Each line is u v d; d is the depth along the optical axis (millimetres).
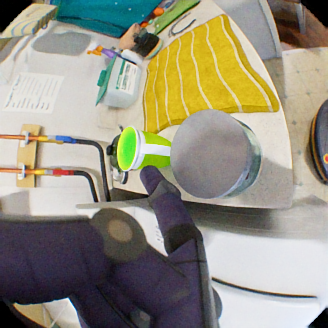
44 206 334
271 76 662
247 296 101
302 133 546
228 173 81
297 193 321
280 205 124
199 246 51
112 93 355
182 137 112
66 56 352
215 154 88
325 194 384
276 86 651
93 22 331
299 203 213
